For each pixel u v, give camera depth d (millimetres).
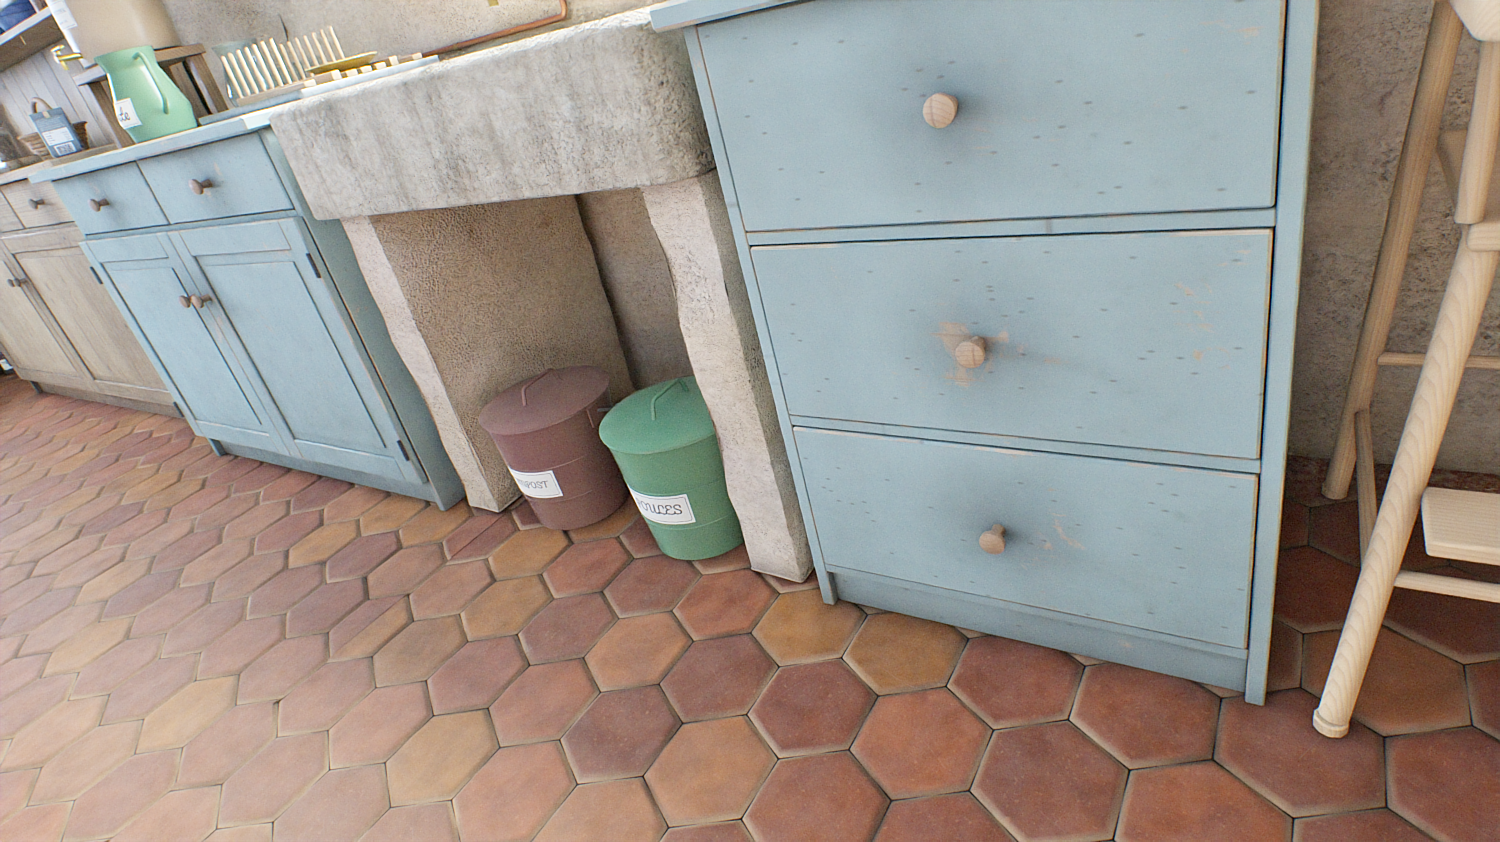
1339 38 1056
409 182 1275
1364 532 934
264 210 1583
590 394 1570
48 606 1868
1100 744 968
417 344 1599
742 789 1022
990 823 909
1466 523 729
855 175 887
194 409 2314
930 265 894
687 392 1466
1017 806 919
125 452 2690
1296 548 1159
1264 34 637
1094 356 846
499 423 1547
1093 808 896
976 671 1102
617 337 2032
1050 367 879
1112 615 999
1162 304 783
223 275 1788
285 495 2103
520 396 1629
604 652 1304
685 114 986
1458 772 838
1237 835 836
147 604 1773
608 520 1646
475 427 1704
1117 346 828
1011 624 1121
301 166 1411
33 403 3551
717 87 922
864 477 1102
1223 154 693
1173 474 864
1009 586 1063
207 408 2254
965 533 1058
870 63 816
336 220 1577
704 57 913
